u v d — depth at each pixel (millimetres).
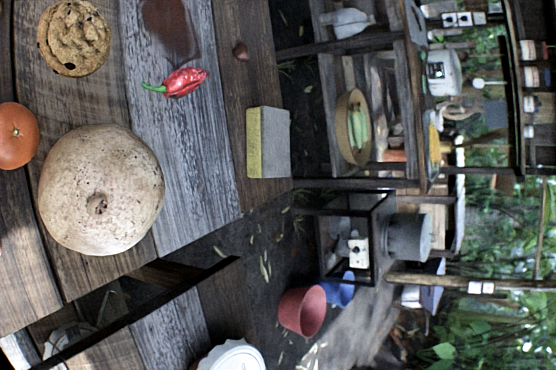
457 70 1693
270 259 2058
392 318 4193
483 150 4853
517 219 4495
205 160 442
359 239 1994
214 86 450
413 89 1639
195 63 420
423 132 1703
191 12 408
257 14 517
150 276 766
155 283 762
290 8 2187
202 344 600
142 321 497
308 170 2388
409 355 4024
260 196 534
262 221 1987
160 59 376
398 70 1678
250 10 502
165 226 392
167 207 394
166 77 385
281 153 516
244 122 501
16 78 243
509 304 4435
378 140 3521
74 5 267
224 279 650
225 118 469
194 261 1582
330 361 2772
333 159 2013
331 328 2751
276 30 2063
